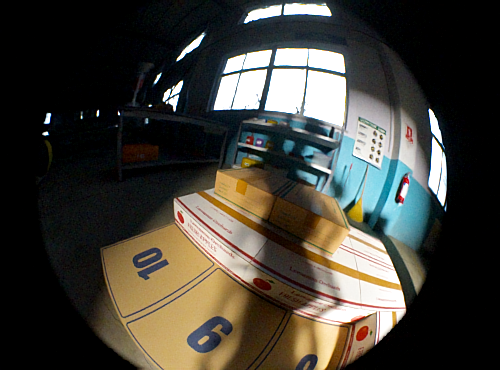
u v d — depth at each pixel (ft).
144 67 1.790
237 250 0.996
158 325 0.332
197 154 6.738
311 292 0.606
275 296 0.791
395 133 1.976
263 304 0.788
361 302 0.318
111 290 0.333
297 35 3.126
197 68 8.731
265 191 1.429
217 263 1.191
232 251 0.986
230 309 0.706
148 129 20.864
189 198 1.643
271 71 5.840
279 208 1.356
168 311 0.507
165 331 0.309
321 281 0.698
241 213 1.602
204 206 1.553
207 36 6.567
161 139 11.708
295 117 5.691
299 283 0.706
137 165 3.319
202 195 1.819
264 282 0.835
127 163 3.195
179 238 1.383
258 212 1.534
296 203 1.257
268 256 0.983
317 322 0.487
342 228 0.924
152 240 1.175
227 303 0.762
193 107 10.702
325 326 0.401
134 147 3.277
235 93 8.008
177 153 5.572
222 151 6.945
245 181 1.590
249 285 0.957
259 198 1.489
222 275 1.062
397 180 2.177
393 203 2.421
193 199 1.646
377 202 3.566
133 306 0.361
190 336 0.355
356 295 0.423
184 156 6.049
